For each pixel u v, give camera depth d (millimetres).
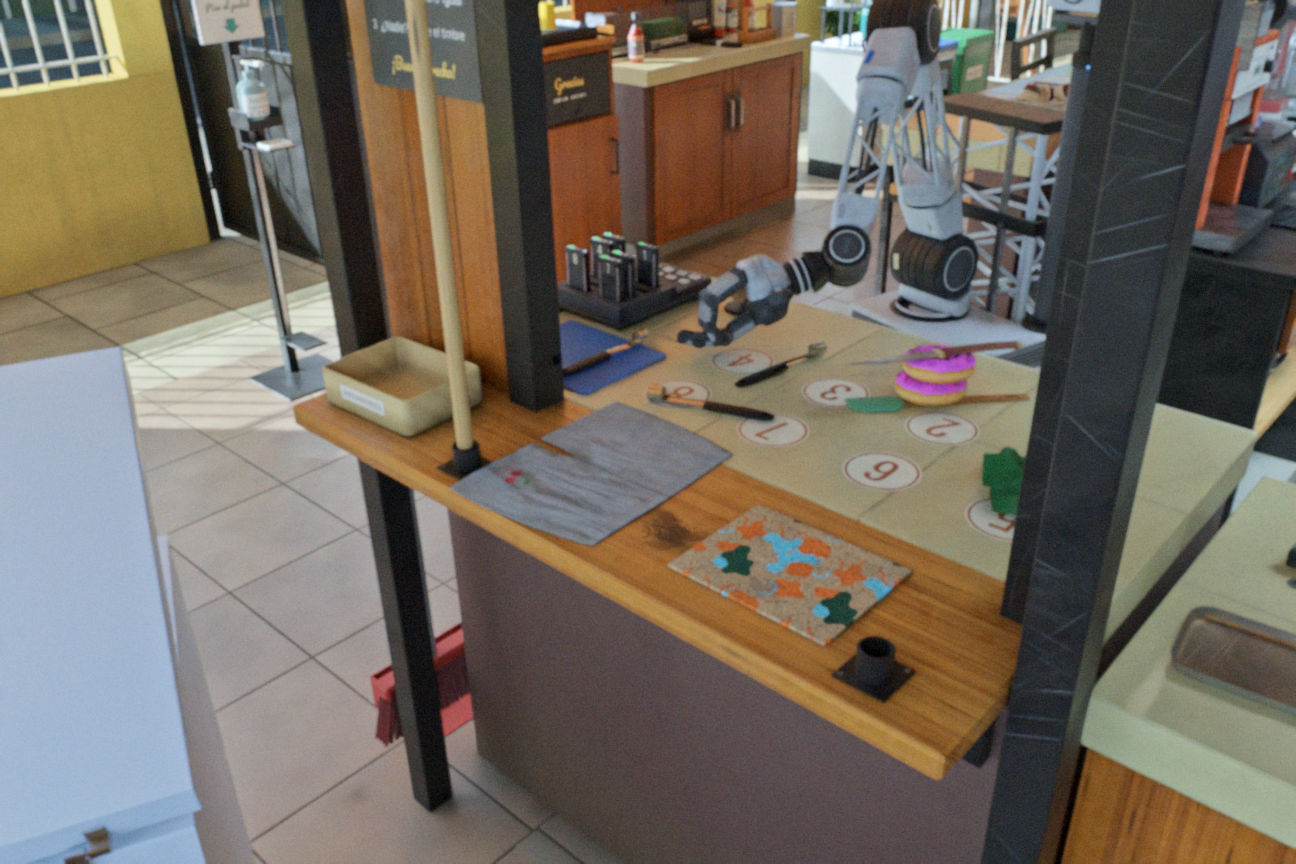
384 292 1850
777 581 1227
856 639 1142
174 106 5197
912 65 1853
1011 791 1124
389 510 1877
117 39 4936
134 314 4686
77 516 1294
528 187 1474
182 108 5262
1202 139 801
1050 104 2880
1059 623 1010
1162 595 1428
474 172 1541
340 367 1666
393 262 1769
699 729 1756
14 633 1195
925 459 1474
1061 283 990
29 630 1200
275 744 2388
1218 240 2386
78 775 1116
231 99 5076
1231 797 1077
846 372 1723
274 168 5034
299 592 2882
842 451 1498
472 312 1668
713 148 5107
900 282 2272
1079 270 974
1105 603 1011
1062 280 988
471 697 2272
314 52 1518
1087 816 1220
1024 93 2897
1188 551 1465
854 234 1740
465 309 1679
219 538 3120
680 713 1776
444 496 1442
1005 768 1118
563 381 1703
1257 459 3195
